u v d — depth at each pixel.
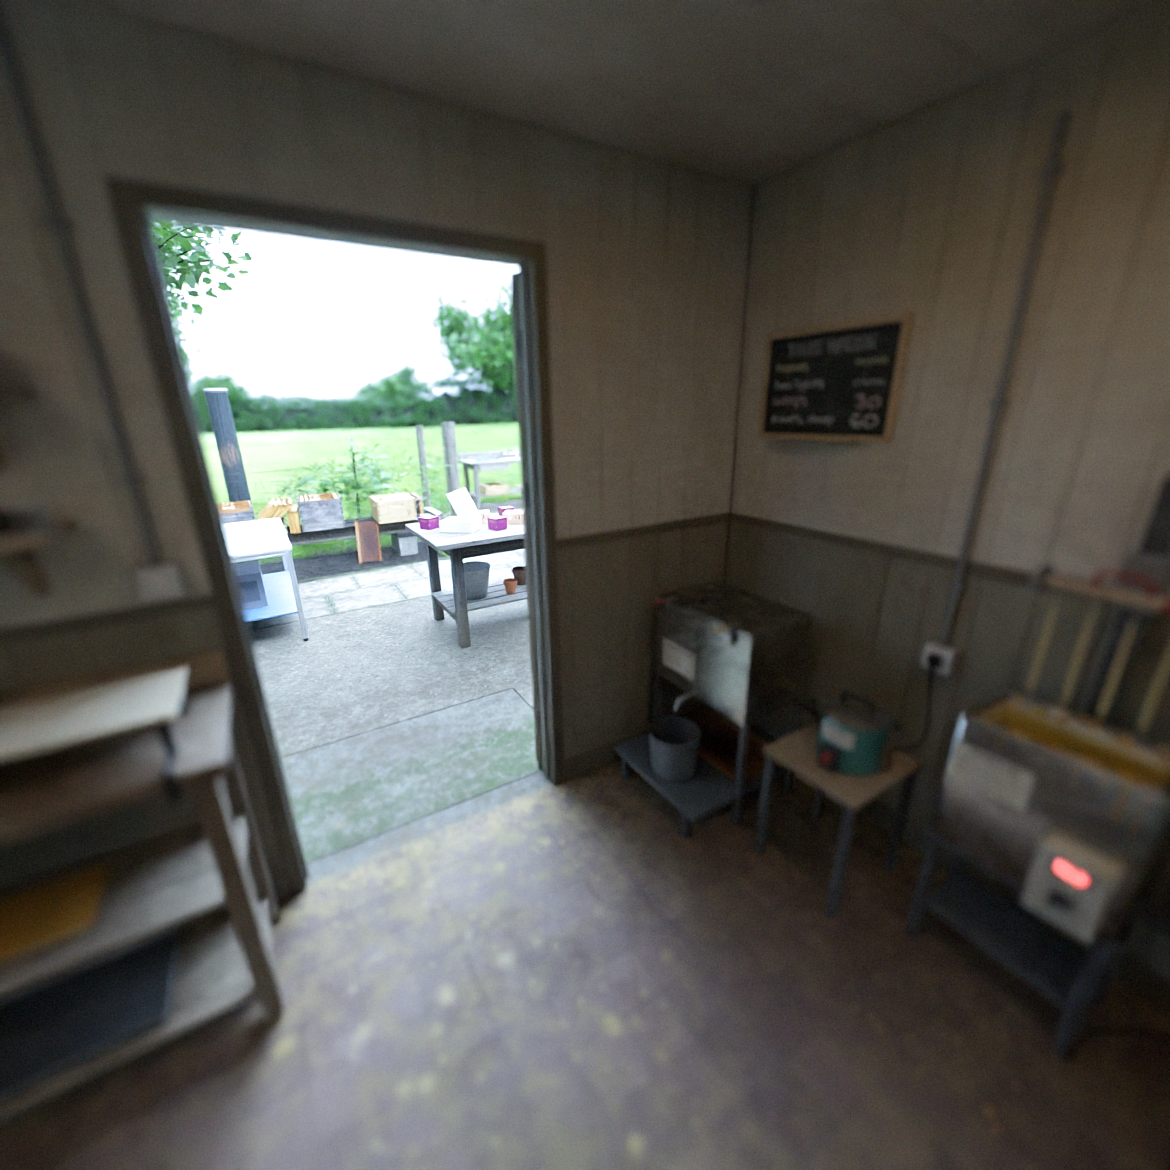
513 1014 1.456
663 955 1.604
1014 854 1.349
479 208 1.561
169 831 1.522
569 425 1.906
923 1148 1.179
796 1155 1.172
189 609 1.446
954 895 1.629
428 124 1.440
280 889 1.798
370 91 1.356
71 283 1.158
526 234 1.651
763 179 1.984
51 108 1.092
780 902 1.767
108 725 1.112
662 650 2.304
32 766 1.167
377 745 2.643
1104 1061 1.327
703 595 2.235
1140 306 1.239
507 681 3.240
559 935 1.672
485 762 2.499
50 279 1.156
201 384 40.649
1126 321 1.263
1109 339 1.294
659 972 1.556
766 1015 1.441
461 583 3.556
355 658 3.583
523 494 2.073
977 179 1.455
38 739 1.068
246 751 1.628
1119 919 1.192
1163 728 1.337
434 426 47.229
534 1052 1.369
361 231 1.423
